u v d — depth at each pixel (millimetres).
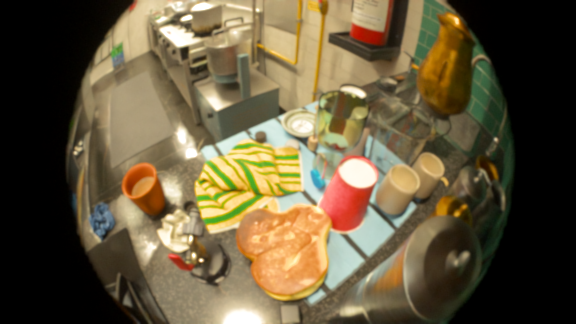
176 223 359
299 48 1438
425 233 157
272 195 422
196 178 443
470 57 301
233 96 1472
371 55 777
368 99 637
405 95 770
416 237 156
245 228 336
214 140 1812
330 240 370
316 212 355
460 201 246
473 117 691
